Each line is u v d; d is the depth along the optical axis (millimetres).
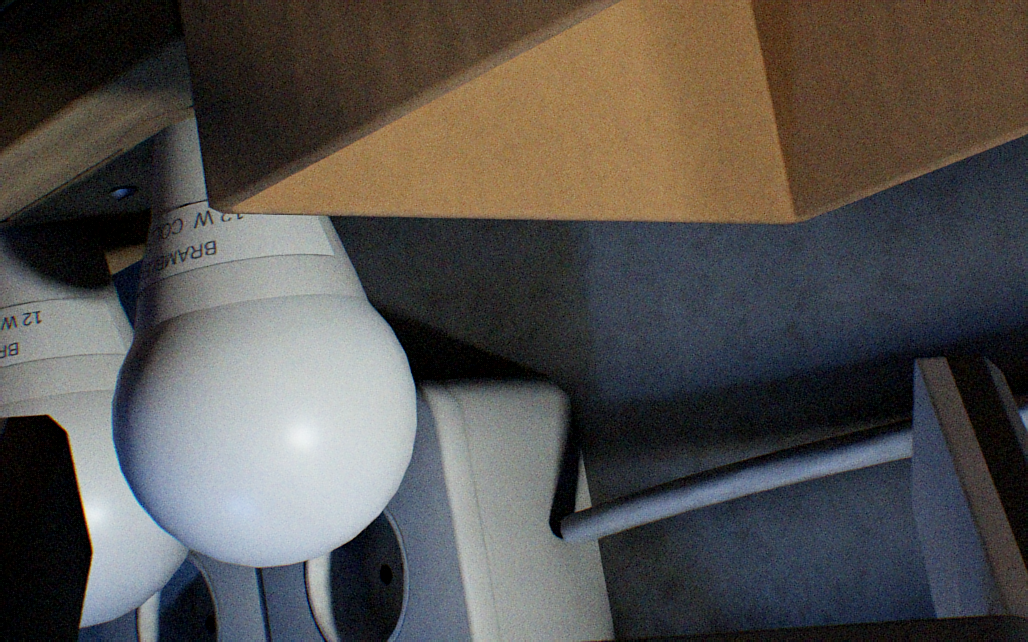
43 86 501
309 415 481
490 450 539
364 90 348
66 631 230
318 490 484
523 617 531
